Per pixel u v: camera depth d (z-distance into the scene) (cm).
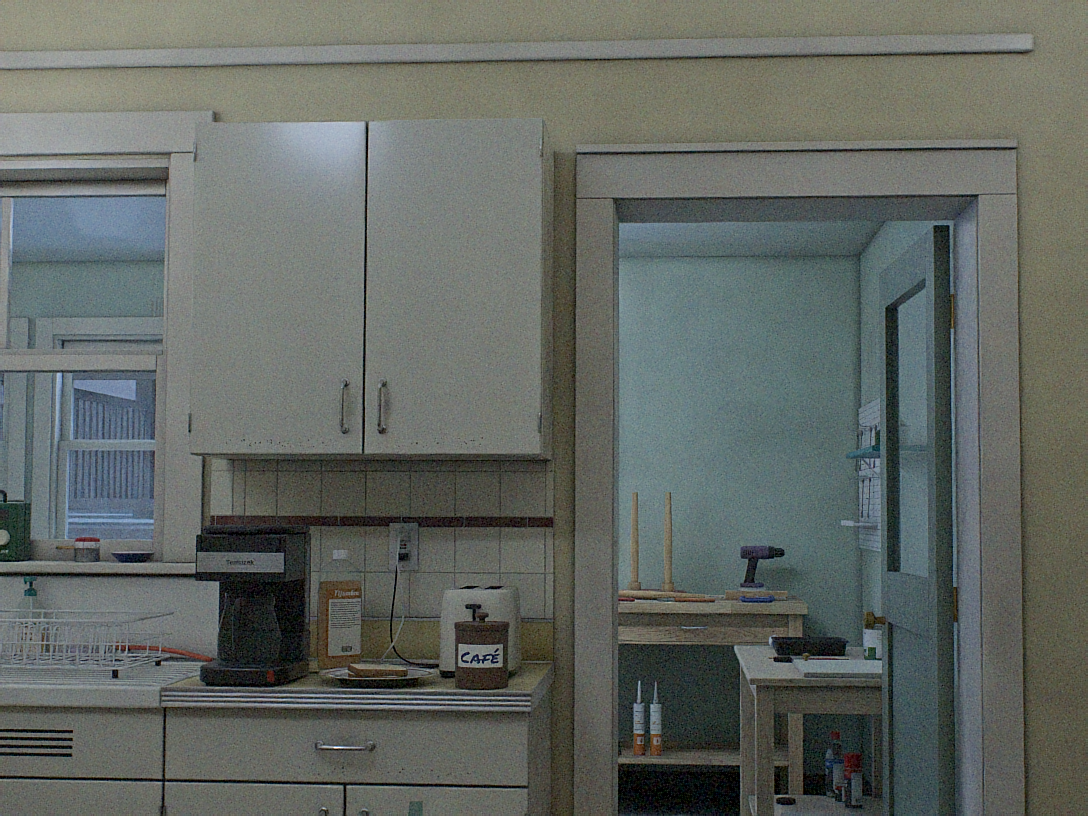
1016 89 382.3
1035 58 382.4
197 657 381.2
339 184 360.1
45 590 390.6
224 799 326.6
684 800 706.2
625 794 720.4
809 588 724.0
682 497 731.0
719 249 715.4
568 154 389.9
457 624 327.5
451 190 358.0
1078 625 373.7
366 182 392.1
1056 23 382.5
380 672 331.5
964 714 395.1
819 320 730.9
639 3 390.7
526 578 383.7
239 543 329.1
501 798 322.2
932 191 380.7
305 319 358.8
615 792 390.8
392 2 395.6
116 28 400.7
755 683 498.9
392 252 358.2
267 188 361.3
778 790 719.2
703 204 391.5
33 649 382.9
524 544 384.2
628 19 390.7
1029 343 378.5
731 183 384.6
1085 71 381.3
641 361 736.2
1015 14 383.4
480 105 392.3
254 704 324.8
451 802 322.9
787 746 699.9
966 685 392.5
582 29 391.4
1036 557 375.4
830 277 731.7
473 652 324.7
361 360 357.3
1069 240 379.2
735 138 386.9
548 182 372.4
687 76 388.7
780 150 383.5
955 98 383.3
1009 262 378.3
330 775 325.2
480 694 321.3
